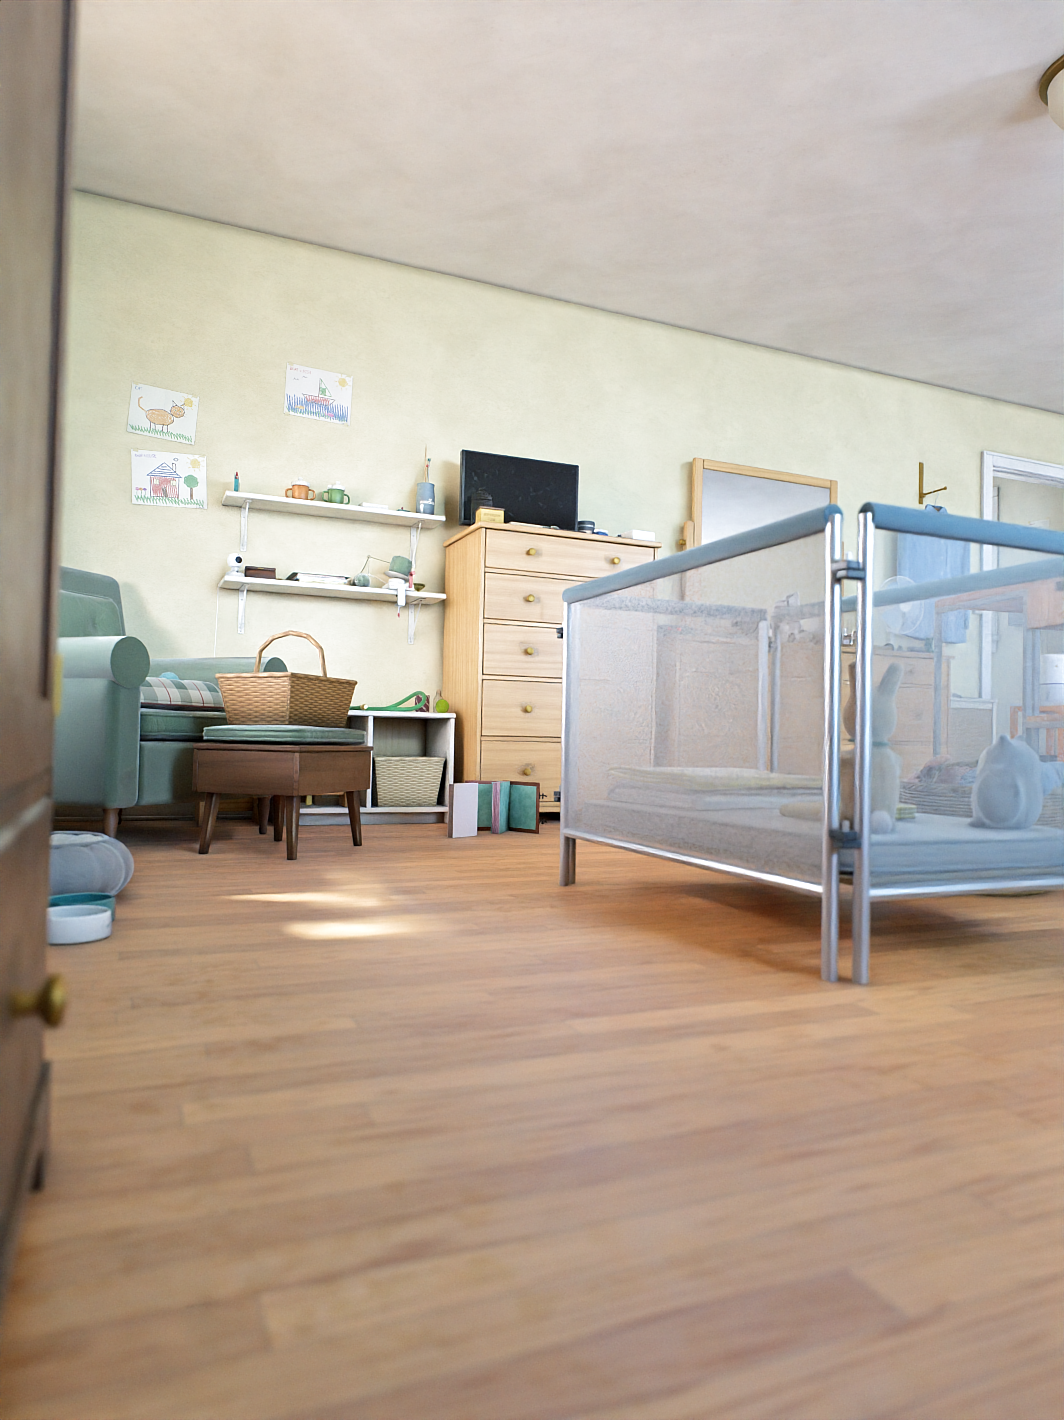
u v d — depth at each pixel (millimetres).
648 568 1901
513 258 4097
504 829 3529
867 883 1394
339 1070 987
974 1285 616
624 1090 948
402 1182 742
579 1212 701
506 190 3590
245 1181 738
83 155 3427
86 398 3654
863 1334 563
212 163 3459
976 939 1733
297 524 3971
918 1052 1085
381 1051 1049
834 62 2881
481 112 3146
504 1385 512
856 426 5200
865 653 1401
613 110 3122
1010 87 2974
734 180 3496
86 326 3658
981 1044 1119
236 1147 799
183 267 3804
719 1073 1002
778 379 4990
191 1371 518
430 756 4071
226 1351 535
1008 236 3839
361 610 4075
